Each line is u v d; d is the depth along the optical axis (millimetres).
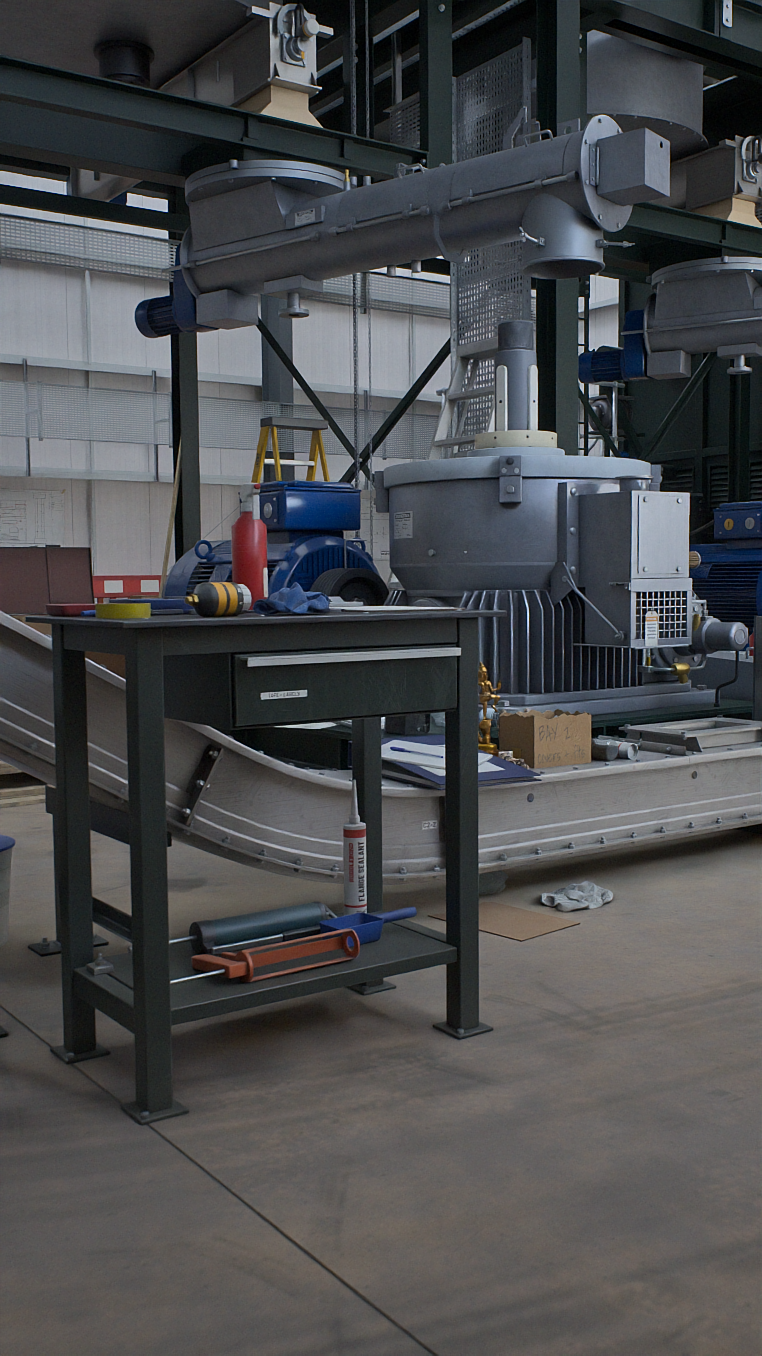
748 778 4130
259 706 2290
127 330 15528
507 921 3448
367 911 2872
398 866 3335
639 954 3152
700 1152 2065
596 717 4633
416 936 2680
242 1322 1604
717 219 7530
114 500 15565
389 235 5603
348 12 6941
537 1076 2386
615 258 7962
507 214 5238
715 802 4038
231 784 3050
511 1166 2022
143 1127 2179
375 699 2433
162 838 2197
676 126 7597
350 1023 2681
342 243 5762
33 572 12926
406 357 17901
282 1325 1596
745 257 7649
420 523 4803
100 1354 1540
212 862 4226
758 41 7217
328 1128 2169
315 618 2299
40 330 14917
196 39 6315
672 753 3943
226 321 6386
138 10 5988
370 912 2877
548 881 3919
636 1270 1716
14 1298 1662
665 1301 1642
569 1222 1845
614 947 3213
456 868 2587
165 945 2212
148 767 2174
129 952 2488
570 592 4727
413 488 4825
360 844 2777
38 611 12930
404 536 4894
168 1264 1742
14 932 3402
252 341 16508
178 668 2431
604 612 4539
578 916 3511
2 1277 1713
